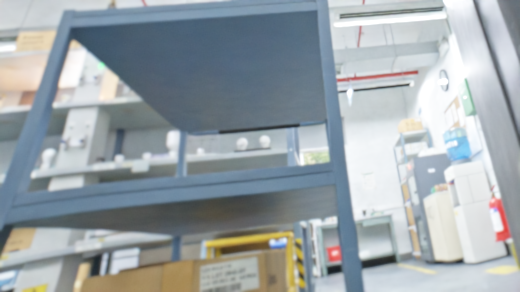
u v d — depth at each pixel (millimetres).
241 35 869
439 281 2744
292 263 1811
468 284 2323
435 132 5761
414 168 4816
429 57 5281
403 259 6081
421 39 6165
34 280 1697
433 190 4402
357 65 5093
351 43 6160
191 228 993
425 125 6289
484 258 3423
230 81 1060
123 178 2212
